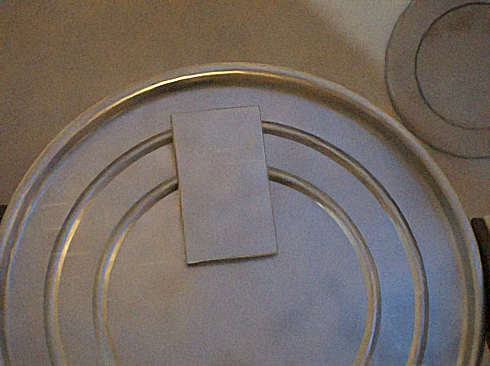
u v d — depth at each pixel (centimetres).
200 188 19.5
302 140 20.0
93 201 19.6
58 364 18.9
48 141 44.4
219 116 19.9
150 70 44.0
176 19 43.8
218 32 43.8
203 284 19.3
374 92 43.8
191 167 19.6
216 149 19.7
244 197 19.5
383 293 19.4
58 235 19.4
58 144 19.4
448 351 19.2
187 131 19.8
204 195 19.5
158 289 19.3
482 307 19.0
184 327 19.2
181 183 19.5
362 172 19.9
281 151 20.0
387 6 43.5
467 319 19.3
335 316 19.3
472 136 43.5
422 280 19.4
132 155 19.8
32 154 44.5
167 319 19.2
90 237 19.5
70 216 19.5
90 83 44.1
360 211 19.8
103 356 19.0
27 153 44.5
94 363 19.0
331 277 19.5
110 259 19.3
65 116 44.3
